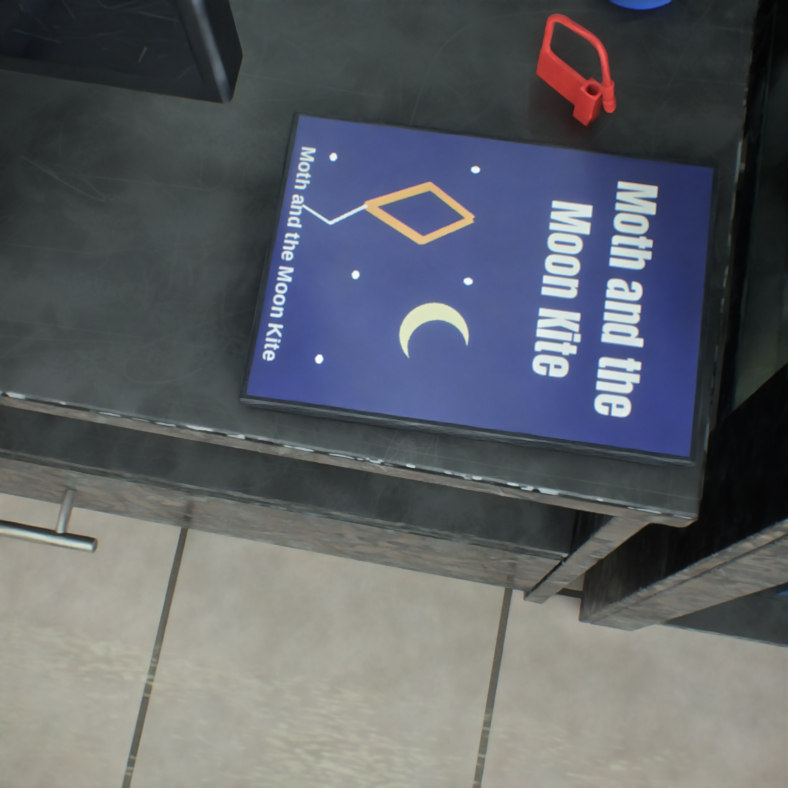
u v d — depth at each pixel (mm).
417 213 477
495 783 963
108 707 986
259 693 987
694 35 513
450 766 968
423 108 506
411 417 455
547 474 462
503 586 922
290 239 476
